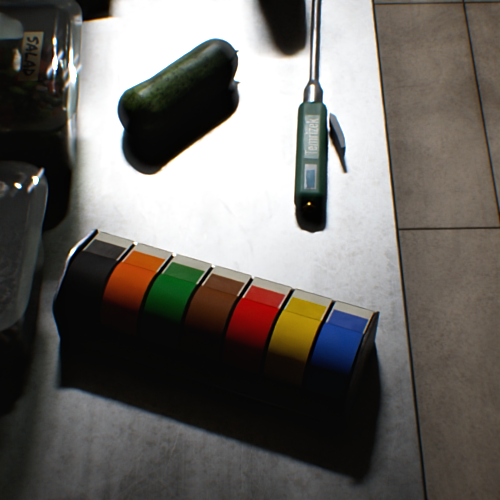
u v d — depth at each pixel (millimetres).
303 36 1236
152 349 1017
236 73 1182
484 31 2461
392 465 956
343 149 1126
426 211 2193
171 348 1017
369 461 958
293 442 968
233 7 1262
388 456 960
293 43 1230
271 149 1148
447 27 2469
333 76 1203
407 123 2318
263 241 1085
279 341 946
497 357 2013
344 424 970
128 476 952
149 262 1003
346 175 1129
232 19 1252
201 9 1261
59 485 949
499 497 1867
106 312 980
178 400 992
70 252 992
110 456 963
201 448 966
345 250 1078
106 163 1140
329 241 1084
